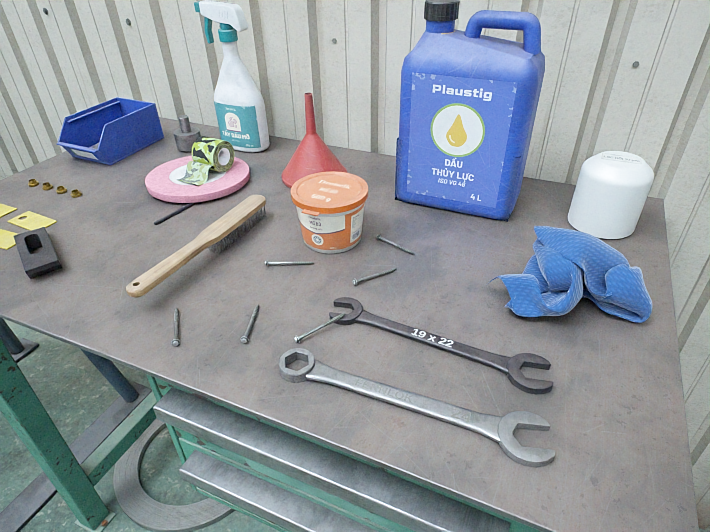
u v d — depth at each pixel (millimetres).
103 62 1175
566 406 484
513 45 670
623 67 747
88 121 1002
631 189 663
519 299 577
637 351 540
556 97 808
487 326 576
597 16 725
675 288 901
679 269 879
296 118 1038
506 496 413
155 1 1037
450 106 688
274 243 725
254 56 996
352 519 614
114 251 717
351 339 563
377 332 571
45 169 945
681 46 705
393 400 484
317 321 589
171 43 1063
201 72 1072
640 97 759
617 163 676
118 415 1495
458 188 753
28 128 1436
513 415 467
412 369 525
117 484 1311
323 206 645
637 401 487
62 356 1712
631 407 482
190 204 816
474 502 413
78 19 1154
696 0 672
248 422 573
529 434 460
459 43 663
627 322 577
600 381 508
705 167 775
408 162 764
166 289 644
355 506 592
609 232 705
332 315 584
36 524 1253
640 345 547
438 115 702
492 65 644
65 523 1252
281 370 513
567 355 537
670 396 492
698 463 1104
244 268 677
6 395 929
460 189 752
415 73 683
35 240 721
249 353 549
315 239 688
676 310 924
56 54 1225
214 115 1123
